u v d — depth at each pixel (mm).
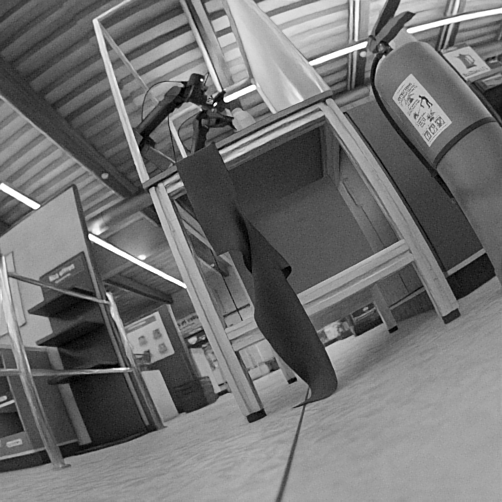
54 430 2142
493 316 513
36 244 2844
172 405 4215
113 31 3375
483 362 317
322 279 1062
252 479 329
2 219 5264
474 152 654
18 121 3770
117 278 9114
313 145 1219
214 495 313
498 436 154
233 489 314
